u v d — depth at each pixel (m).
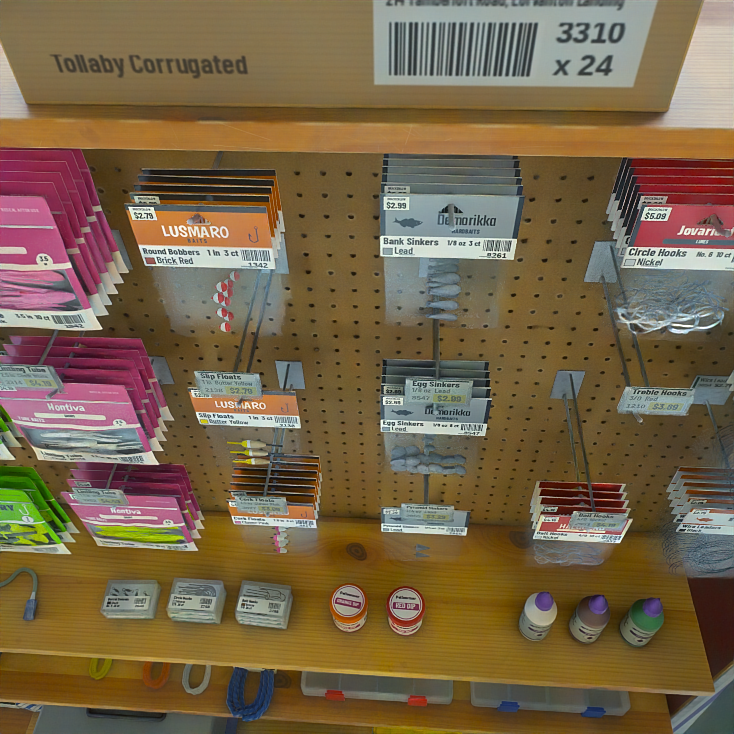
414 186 0.488
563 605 1.065
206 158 0.659
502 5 0.336
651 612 0.952
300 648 1.032
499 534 1.146
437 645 1.030
